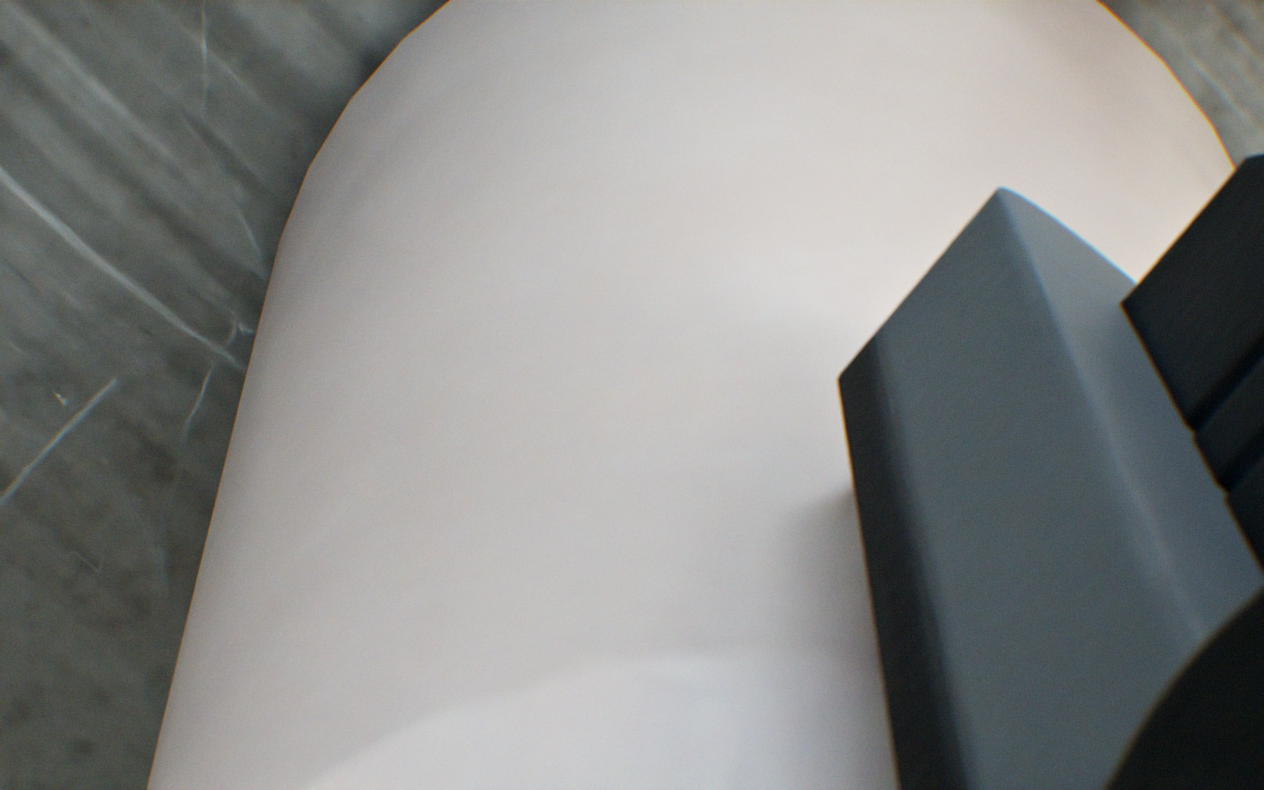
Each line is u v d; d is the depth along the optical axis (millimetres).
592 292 100
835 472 85
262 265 160
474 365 99
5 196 160
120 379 164
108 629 171
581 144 114
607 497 86
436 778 78
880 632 57
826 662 76
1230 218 67
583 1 132
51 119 157
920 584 57
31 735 174
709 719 76
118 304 162
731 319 95
